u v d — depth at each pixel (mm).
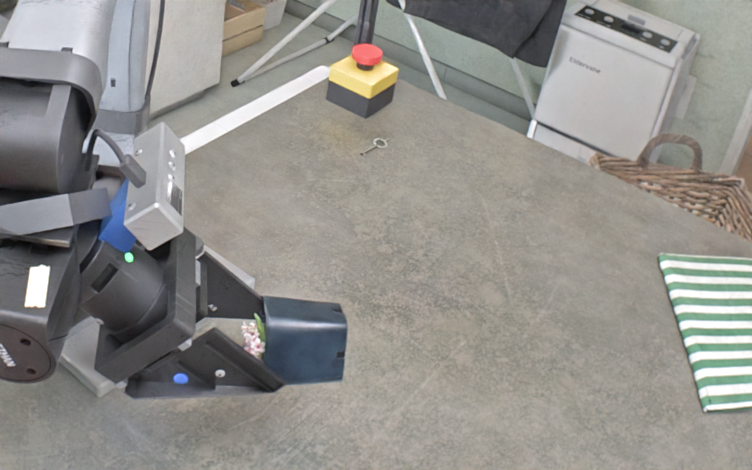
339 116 1038
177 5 2193
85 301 483
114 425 599
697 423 571
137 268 492
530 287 753
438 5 1976
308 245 809
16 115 418
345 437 594
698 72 2016
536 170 940
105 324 496
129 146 628
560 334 692
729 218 1466
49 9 454
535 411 610
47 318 394
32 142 413
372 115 1044
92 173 467
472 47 2584
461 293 747
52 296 406
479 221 849
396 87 1114
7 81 438
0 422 592
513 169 941
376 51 1037
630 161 1546
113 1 488
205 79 2408
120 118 623
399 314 721
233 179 906
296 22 3074
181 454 577
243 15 2774
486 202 881
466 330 702
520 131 2430
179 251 518
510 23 1840
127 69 619
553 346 679
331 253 798
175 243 526
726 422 564
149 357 473
